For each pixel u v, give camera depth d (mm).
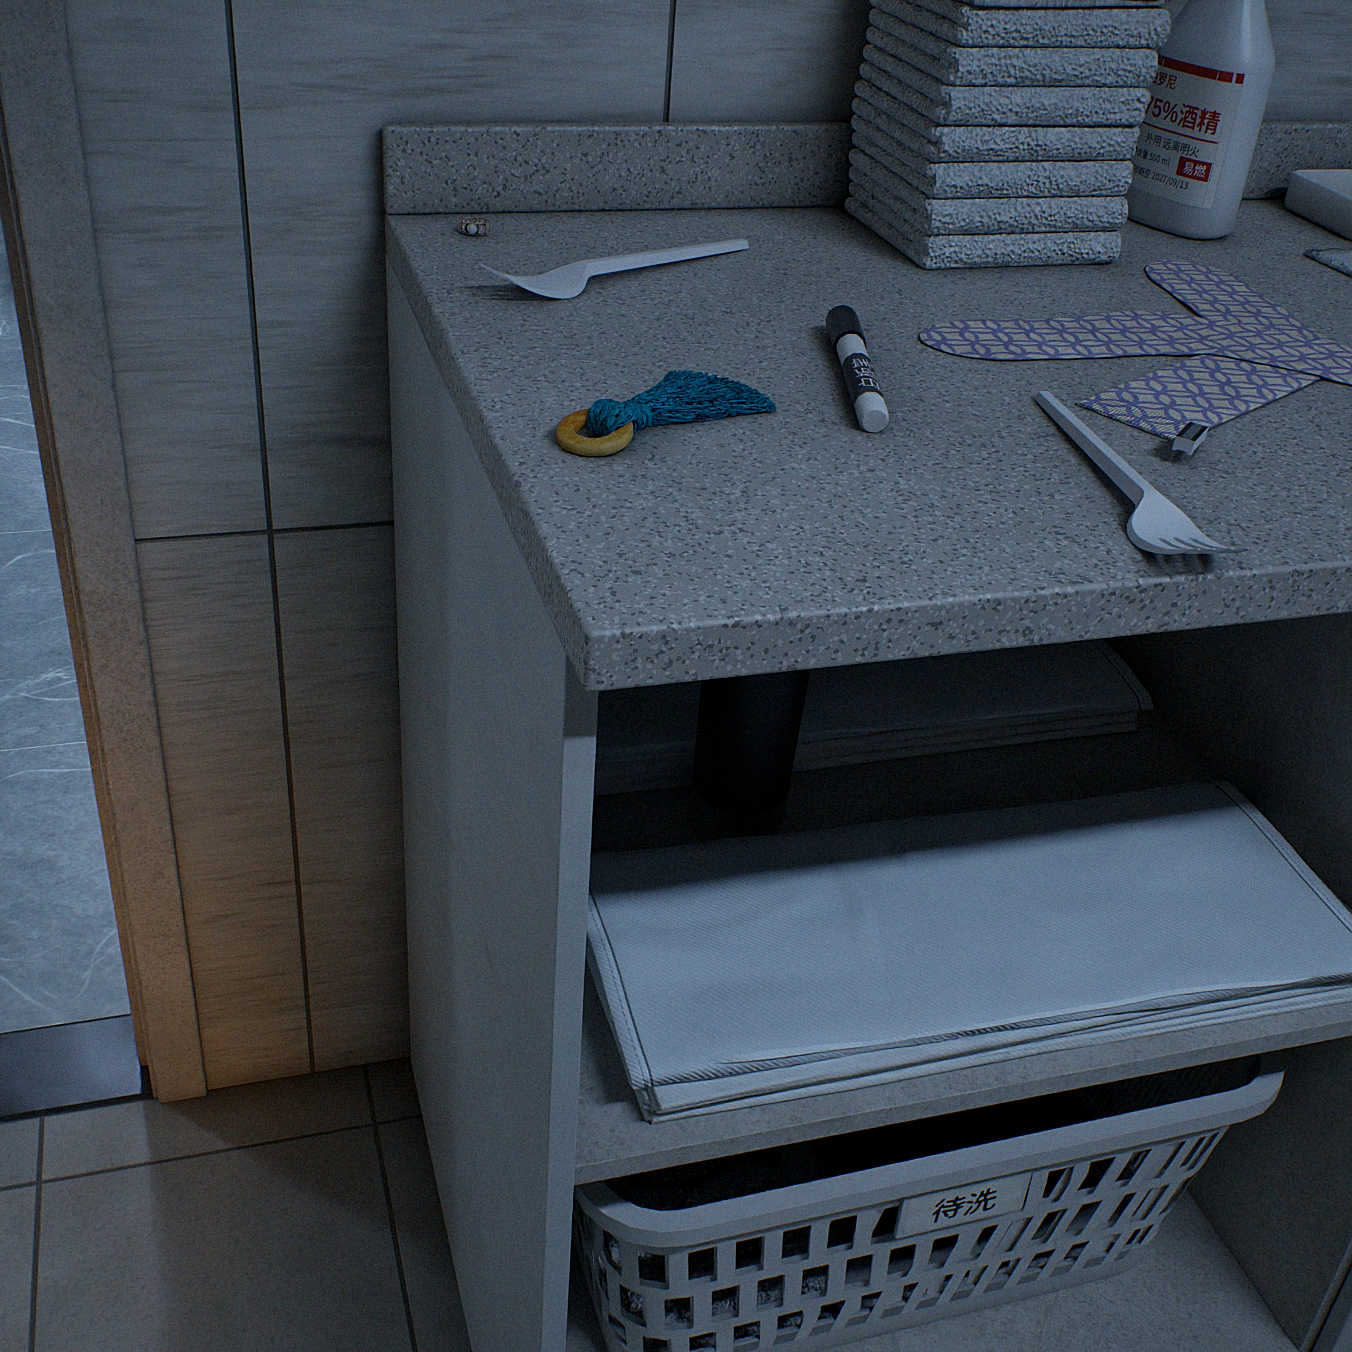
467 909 1054
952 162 1034
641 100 1119
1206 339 976
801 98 1151
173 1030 1450
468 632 928
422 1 1042
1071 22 1001
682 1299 1201
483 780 931
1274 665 1173
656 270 1029
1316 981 1016
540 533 706
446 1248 1380
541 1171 872
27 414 2792
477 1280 1211
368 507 1229
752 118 1149
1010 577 698
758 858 1060
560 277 986
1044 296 1037
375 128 1077
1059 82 1020
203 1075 1491
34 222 1042
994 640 697
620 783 1168
